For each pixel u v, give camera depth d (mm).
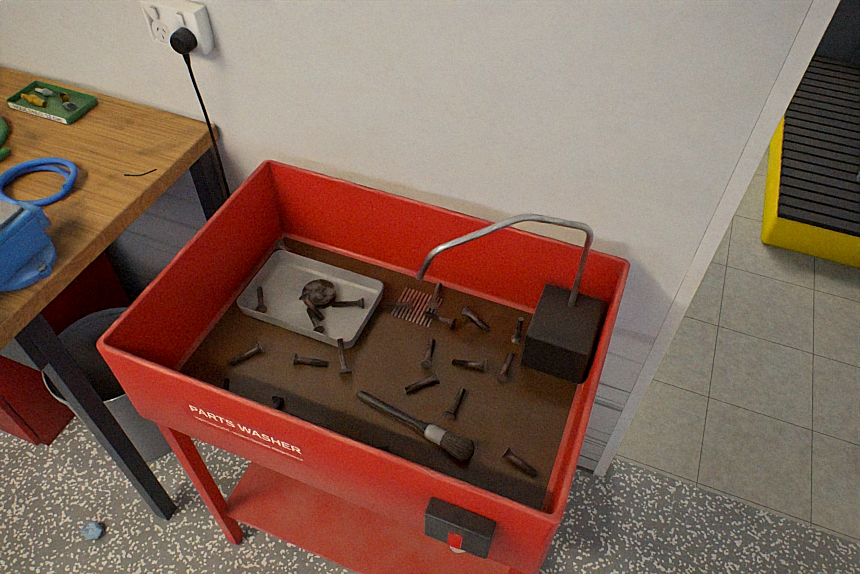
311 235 1452
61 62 1437
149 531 1705
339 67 1159
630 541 1706
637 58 944
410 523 1046
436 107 1140
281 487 1602
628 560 1674
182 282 1180
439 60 1071
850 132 2653
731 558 1681
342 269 1360
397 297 1357
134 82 1393
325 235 1432
